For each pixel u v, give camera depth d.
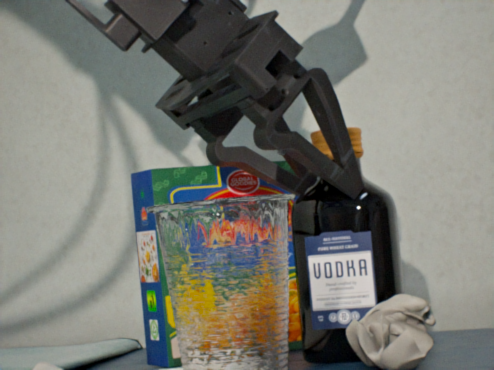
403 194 0.926
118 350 0.887
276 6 0.965
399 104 0.927
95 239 1.032
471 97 0.905
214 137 0.739
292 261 0.819
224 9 0.696
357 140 0.719
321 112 0.683
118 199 1.023
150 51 1.010
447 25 0.912
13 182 1.064
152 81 1.009
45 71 1.050
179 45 0.685
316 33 0.952
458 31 0.908
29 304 1.058
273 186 0.816
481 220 0.903
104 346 0.889
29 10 1.056
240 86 0.655
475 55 0.903
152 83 1.009
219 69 0.653
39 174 1.053
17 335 1.063
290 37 0.643
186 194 0.786
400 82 0.926
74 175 1.039
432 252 0.918
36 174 1.054
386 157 0.931
